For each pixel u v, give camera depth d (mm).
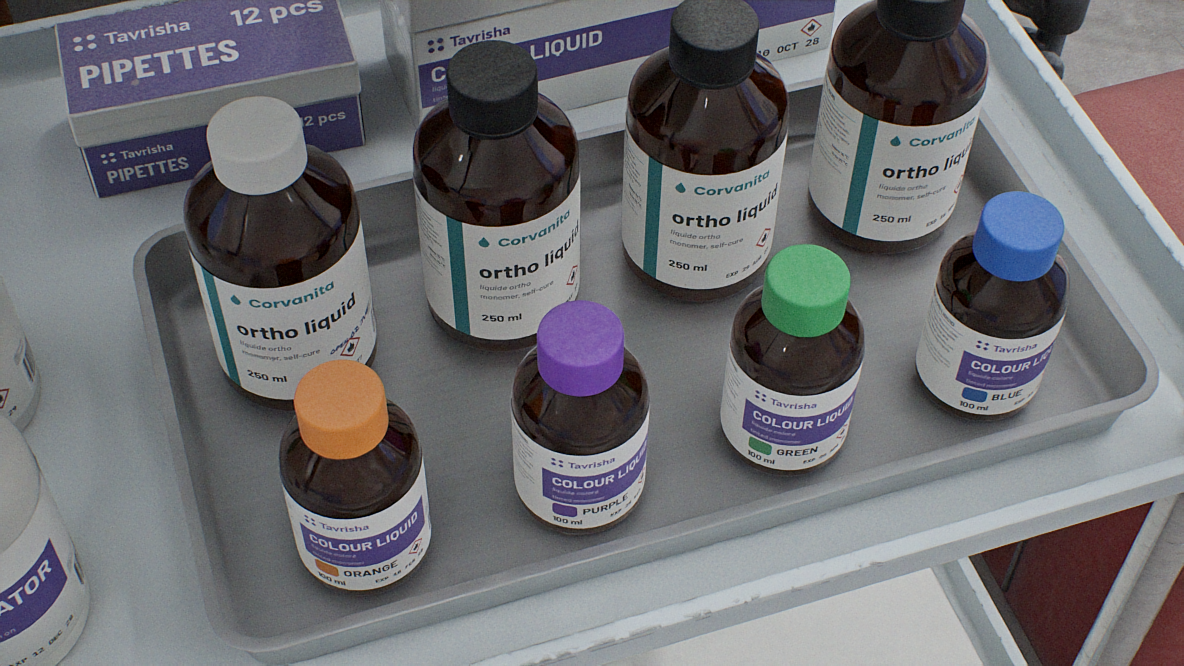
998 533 605
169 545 613
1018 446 626
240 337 613
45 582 551
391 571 586
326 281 596
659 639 582
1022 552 1122
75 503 624
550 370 555
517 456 596
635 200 655
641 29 734
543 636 591
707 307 682
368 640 583
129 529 617
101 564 608
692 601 571
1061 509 597
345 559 574
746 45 599
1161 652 999
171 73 697
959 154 664
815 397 589
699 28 601
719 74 604
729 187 629
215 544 598
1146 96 969
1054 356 668
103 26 715
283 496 624
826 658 886
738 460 635
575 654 561
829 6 763
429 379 658
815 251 579
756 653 888
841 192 681
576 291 669
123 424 646
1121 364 645
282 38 711
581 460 573
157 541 614
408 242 703
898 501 627
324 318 609
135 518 620
